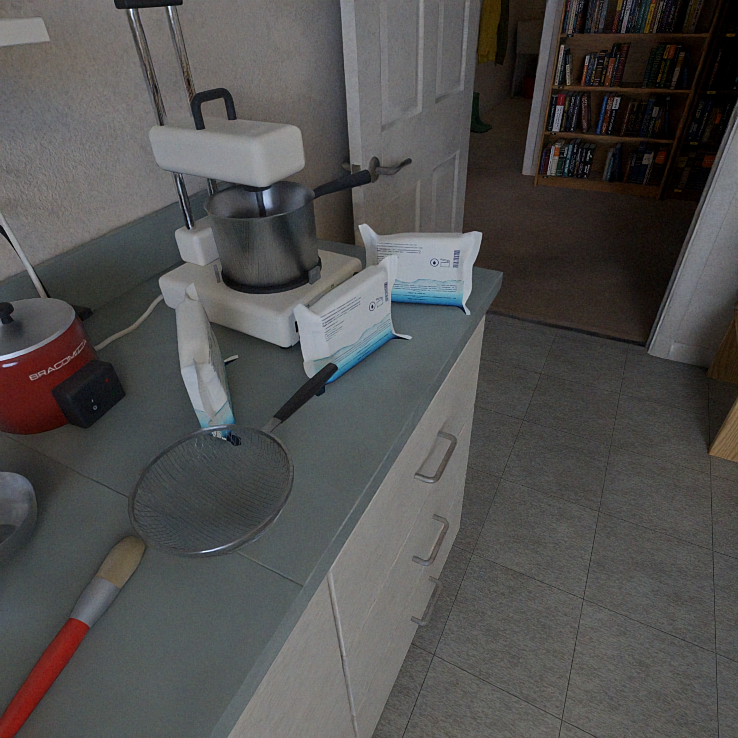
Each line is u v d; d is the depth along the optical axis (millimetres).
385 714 1121
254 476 529
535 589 1335
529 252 2964
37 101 698
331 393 632
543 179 3883
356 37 1093
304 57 1184
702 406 1866
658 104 3342
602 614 1276
